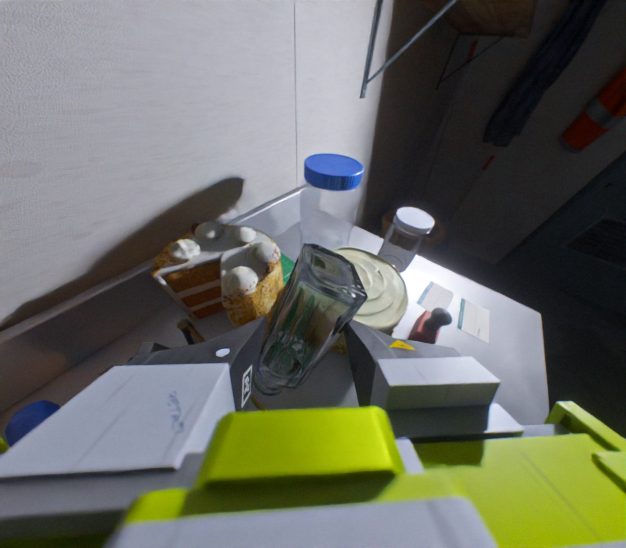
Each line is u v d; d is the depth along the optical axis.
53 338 0.237
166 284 0.249
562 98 1.141
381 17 0.440
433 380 0.059
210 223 0.278
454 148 1.558
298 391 0.270
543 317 1.490
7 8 0.140
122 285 0.269
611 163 1.163
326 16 0.335
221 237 0.284
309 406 0.260
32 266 0.209
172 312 0.335
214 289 0.297
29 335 0.218
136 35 0.189
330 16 0.340
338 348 0.301
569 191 1.326
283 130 0.379
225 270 0.242
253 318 0.259
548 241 1.574
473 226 1.788
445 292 0.410
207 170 0.303
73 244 0.225
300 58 0.334
